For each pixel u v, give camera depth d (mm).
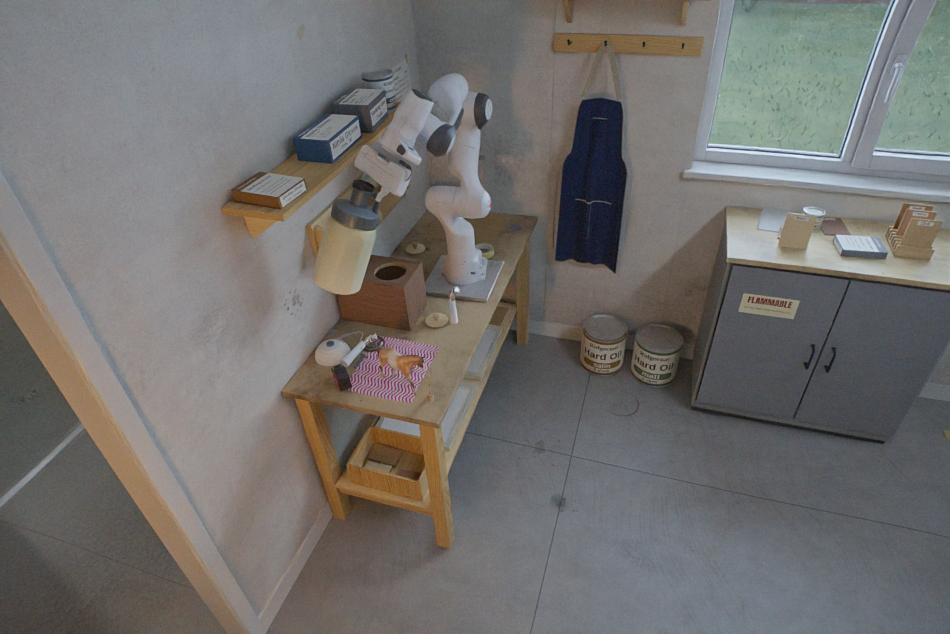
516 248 2566
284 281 1861
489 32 2393
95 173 1181
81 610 2146
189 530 1598
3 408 3011
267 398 1874
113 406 1297
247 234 1661
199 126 1431
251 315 1732
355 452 2234
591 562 2210
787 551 2201
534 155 2649
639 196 2615
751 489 2424
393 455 2317
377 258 2180
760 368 2469
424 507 2156
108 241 1237
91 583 2228
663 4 2143
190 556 1662
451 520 2227
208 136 1464
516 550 2262
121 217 1259
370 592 2161
